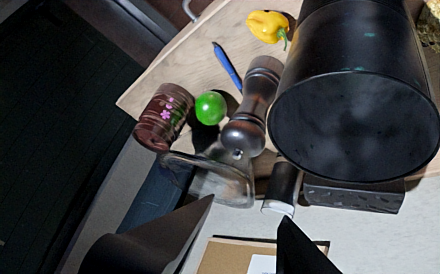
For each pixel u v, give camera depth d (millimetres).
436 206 327
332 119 209
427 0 208
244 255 559
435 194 339
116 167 1156
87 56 1319
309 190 337
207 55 398
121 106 621
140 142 484
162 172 585
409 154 149
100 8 1416
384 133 180
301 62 134
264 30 285
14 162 997
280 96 134
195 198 895
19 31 1097
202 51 394
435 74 269
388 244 357
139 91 542
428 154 128
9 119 1015
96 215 1045
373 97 208
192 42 386
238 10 315
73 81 1247
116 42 1444
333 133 202
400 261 325
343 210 462
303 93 211
